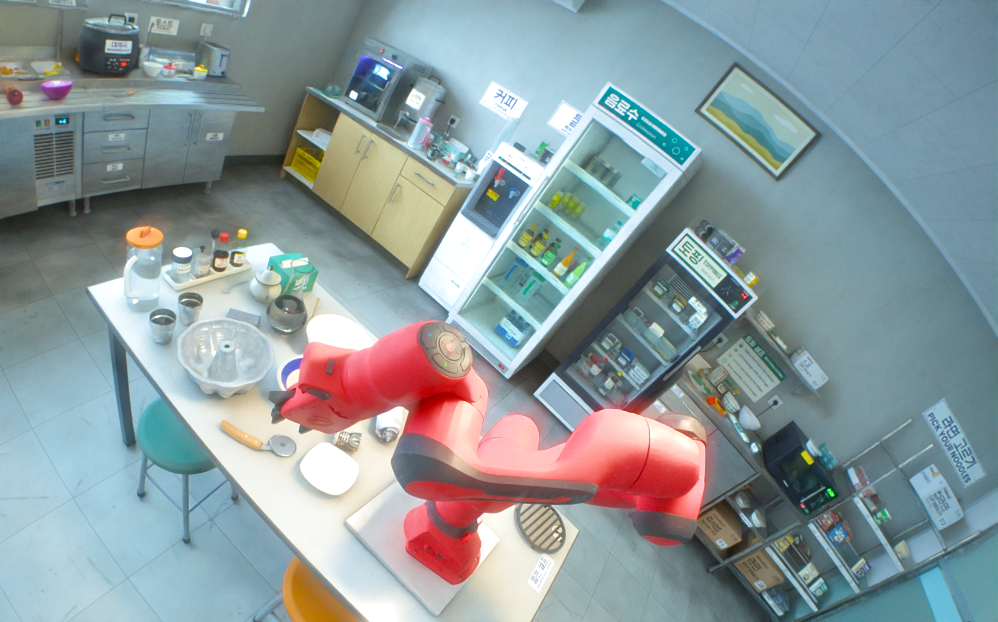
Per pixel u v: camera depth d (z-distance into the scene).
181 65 1.918
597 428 0.528
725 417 2.556
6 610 1.000
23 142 1.380
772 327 2.290
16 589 1.051
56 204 1.985
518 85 2.493
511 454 0.779
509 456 0.776
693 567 2.998
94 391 1.574
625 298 2.415
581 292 2.482
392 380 0.472
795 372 2.271
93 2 1.333
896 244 1.723
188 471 1.178
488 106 2.681
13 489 1.198
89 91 1.449
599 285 3.000
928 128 0.937
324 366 0.514
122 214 2.224
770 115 1.793
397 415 1.192
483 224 2.806
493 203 2.735
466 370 0.471
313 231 3.099
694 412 2.537
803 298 2.236
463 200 2.902
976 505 1.913
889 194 1.616
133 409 1.635
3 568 1.056
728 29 1.565
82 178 1.848
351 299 2.802
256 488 0.946
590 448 0.518
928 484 1.953
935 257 1.601
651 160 1.860
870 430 2.303
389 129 2.785
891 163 1.406
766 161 1.954
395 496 1.103
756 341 2.550
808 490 2.372
